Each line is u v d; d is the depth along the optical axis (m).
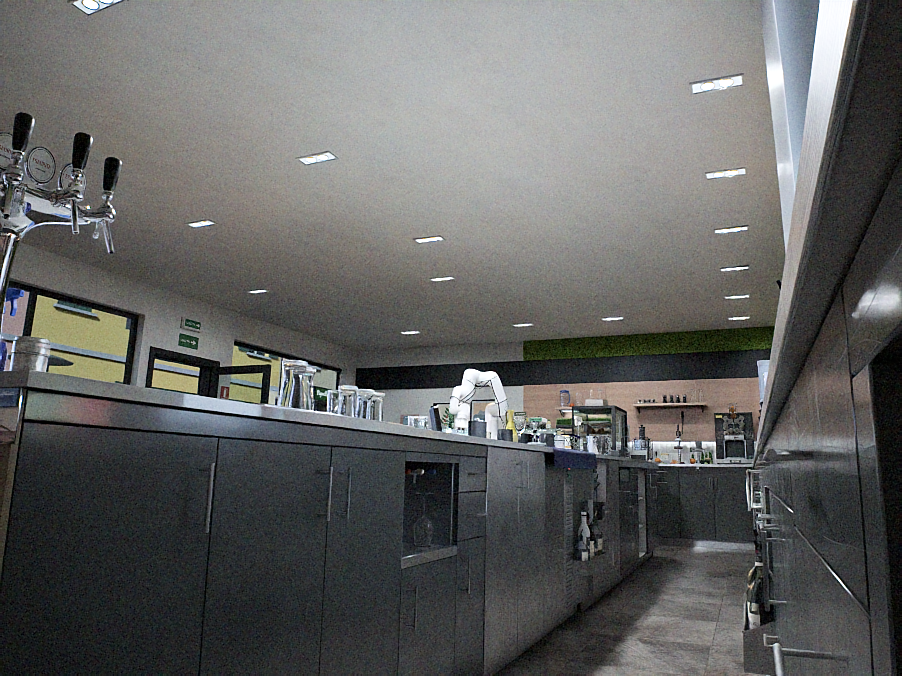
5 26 2.859
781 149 2.306
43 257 6.035
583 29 2.855
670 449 8.676
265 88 3.366
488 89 3.340
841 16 0.137
